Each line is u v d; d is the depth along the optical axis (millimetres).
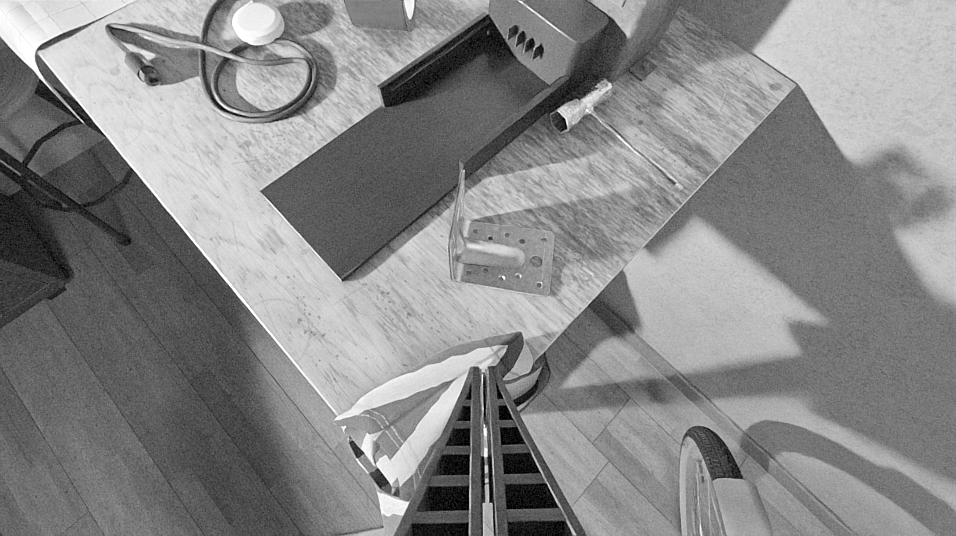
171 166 401
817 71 449
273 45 458
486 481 312
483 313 363
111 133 411
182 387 1175
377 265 375
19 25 449
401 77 413
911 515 838
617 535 1092
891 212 489
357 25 436
